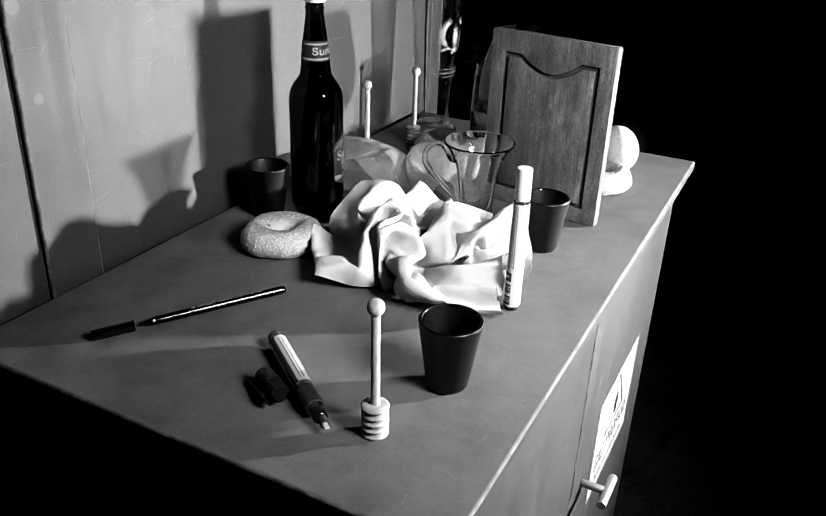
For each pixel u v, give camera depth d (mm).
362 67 1147
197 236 864
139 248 831
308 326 708
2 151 662
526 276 776
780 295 2789
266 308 733
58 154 706
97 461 653
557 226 840
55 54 679
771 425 2128
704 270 2941
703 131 4521
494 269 743
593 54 854
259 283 775
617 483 1373
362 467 547
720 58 4540
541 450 739
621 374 1098
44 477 703
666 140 4344
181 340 680
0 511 748
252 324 707
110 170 771
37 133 681
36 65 665
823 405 2217
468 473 545
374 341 542
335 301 749
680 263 2986
